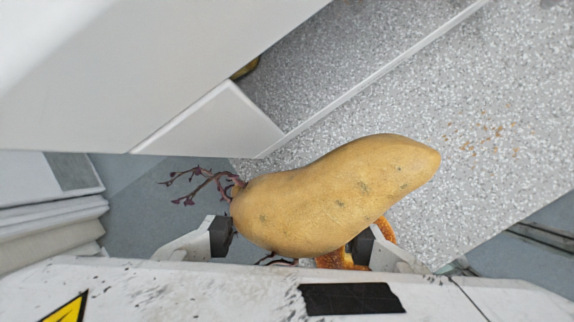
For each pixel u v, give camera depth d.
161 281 0.079
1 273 0.914
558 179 0.267
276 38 0.069
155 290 0.075
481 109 0.276
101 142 0.063
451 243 0.279
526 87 0.271
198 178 1.263
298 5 0.061
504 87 0.273
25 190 0.960
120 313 0.068
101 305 0.070
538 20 0.270
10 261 0.907
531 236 0.529
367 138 0.109
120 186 1.309
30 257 0.966
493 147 0.274
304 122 0.236
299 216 0.109
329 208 0.105
